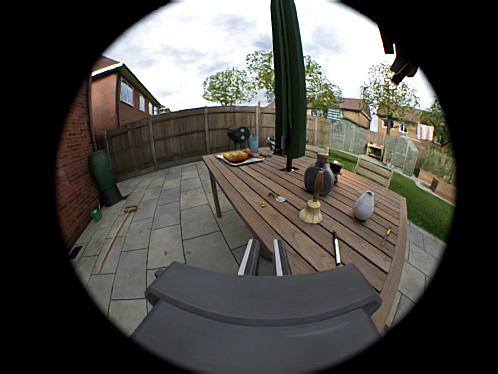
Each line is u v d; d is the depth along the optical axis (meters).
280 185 0.623
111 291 0.307
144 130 2.650
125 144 2.405
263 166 0.881
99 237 0.722
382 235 0.251
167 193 2.009
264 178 0.693
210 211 1.603
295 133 0.668
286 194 0.536
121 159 2.469
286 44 0.413
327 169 0.463
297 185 0.613
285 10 0.251
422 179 2.466
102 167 1.165
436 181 1.322
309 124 5.824
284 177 0.703
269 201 0.492
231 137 3.286
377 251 0.209
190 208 1.641
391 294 0.087
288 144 0.721
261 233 0.343
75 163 0.622
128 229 1.053
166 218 1.395
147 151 2.956
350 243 0.266
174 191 2.084
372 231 0.286
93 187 1.118
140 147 2.771
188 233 1.214
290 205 0.464
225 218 1.486
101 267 0.426
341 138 6.374
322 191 0.494
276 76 0.583
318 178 0.334
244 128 3.005
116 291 0.338
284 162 0.975
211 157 1.173
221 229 1.314
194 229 1.281
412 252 0.519
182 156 3.680
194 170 3.123
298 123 0.626
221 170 0.822
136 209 1.446
